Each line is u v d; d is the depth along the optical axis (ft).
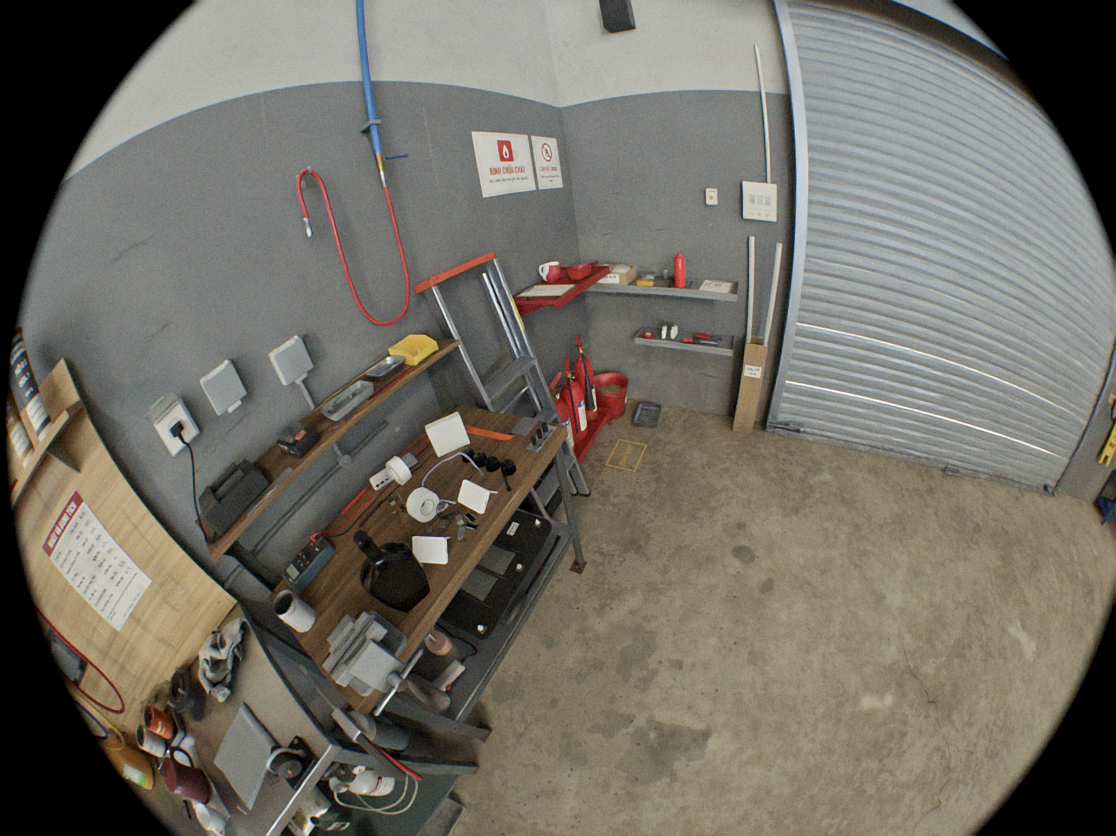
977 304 3.023
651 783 2.510
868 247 3.915
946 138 1.817
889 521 4.462
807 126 3.254
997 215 1.862
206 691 1.001
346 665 1.378
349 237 2.562
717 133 4.138
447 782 2.318
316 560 2.324
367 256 2.813
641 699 3.403
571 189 5.899
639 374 7.911
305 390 2.499
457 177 3.497
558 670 3.848
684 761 2.661
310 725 1.196
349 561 2.440
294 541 2.563
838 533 4.623
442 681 2.809
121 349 0.877
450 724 2.480
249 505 1.796
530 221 5.044
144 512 1.102
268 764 0.756
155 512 1.247
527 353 4.793
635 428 7.560
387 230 2.920
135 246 0.754
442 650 3.157
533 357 4.807
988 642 1.923
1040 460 2.839
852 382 5.368
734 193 4.701
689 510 5.644
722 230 5.217
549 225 5.542
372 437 3.288
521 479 3.020
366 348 3.090
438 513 2.805
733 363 6.680
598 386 8.022
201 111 0.703
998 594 2.353
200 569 1.545
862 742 2.050
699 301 6.253
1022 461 3.294
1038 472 2.946
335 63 1.498
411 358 3.104
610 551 5.252
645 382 7.968
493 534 2.680
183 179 0.909
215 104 0.779
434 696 2.613
